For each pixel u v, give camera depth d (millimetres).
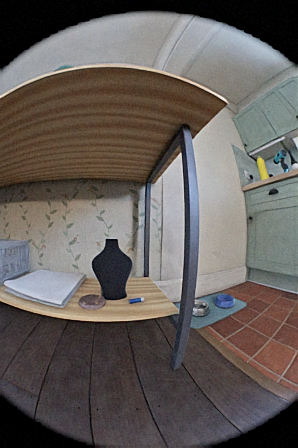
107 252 400
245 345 271
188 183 259
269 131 667
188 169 260
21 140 197
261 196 813
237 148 1021
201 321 505
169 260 752
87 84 116
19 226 503
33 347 191
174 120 255
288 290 530
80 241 622
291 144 564
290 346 132
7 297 188
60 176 540
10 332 179
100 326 458
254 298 619
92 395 110
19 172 373
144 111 226
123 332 440
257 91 568
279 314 356
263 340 251
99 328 442
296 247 501
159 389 164
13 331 196
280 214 645
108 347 334
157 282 726
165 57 468
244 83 558
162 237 743
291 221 549
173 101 189
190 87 140
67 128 240
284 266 583
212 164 888
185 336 251
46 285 341
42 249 553
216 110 191
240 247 949
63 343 286
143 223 719
